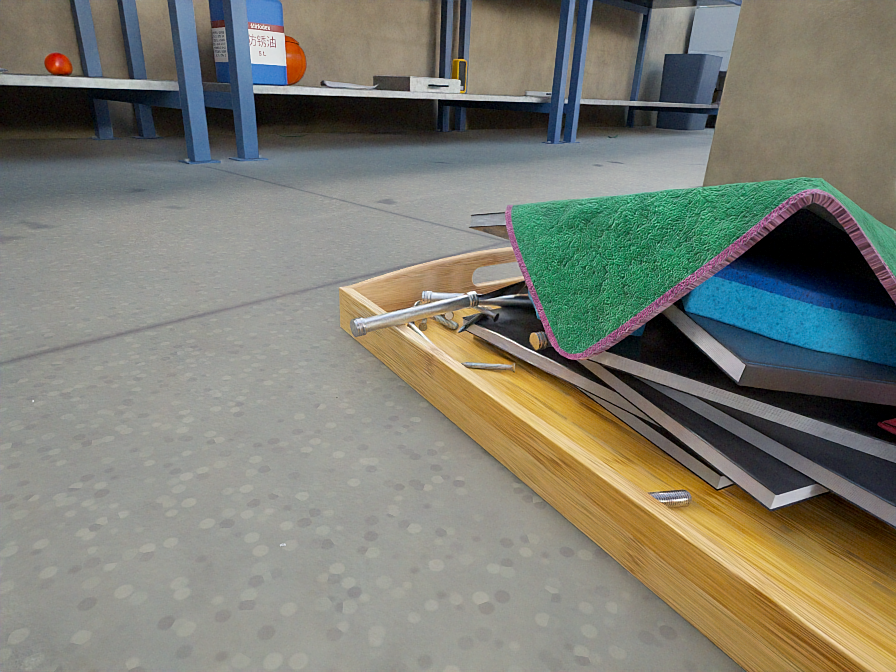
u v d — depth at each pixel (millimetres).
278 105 2263
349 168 1421
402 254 704
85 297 521
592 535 262
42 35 1673
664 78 4127
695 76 3982
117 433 326
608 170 1623
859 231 223
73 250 658
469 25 2760
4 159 1305
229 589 229
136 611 218
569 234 323
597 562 251
